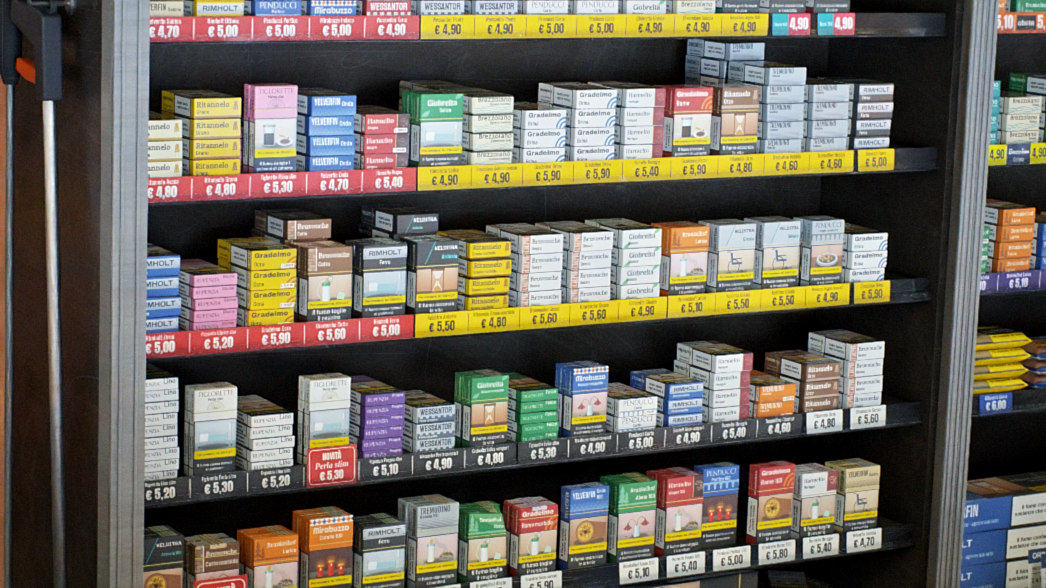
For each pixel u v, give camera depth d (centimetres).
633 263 310.1
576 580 312.8
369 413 294.8
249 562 291.4
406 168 291.1
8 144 286.3
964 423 333.7
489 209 325.5
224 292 283.0
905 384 338.9
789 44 345.2
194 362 308.0
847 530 334.5
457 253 297.6
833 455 352.9
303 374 315.8
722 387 320.4
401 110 310.0
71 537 284.0
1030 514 354.2
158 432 282.0
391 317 293.3
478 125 296.0
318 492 319.6
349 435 297.9
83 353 277.8
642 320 310.8
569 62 328.0
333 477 292.8
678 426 316.8
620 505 315.1
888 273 339.2
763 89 316.9
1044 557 328.4
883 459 343.7
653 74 334.8
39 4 272.9
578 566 313.4
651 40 333.8
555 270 304.7
